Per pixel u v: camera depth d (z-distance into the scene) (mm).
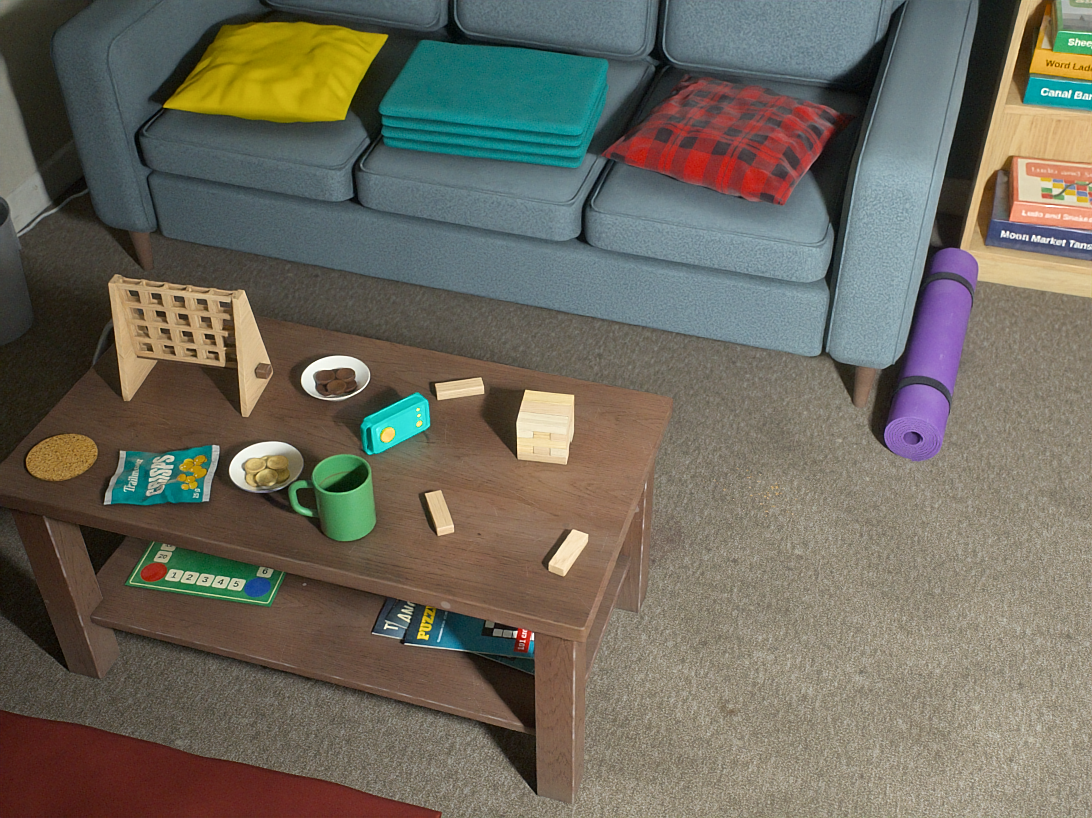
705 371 2886
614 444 2054
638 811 2078
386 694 2086
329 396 2130
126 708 2230
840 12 2804
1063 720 2209
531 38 3041
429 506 1933
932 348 2763
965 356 2920
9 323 2940
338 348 2235
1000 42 3063
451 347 2952
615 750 2161
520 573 1854
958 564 2463
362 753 2159
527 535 1909
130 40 2798
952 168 3283
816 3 2805
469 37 3095
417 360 2211
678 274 2664
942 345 2774
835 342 2633
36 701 2244
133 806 2085
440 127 2668
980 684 2261
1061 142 3135
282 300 3085
